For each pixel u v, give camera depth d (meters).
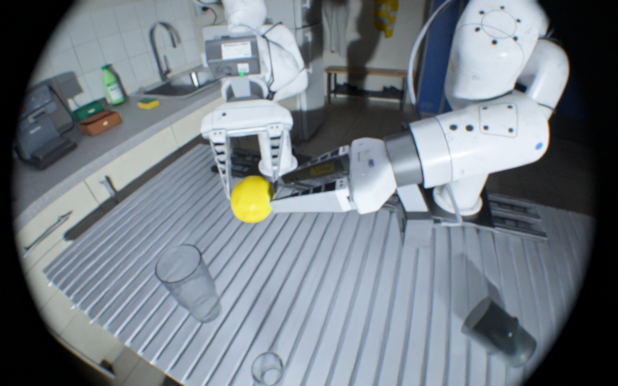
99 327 0.943
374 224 0.673
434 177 0.261
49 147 0.827
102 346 0.959
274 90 0.512
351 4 3.008
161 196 0.799
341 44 3.210
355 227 0.654
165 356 0.424
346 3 3.004
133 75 1.449
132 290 0.533
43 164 0.788
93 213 0.879
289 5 1.961
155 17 1.479
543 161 2.220
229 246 0.625
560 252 0.534
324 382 0.388
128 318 0.481
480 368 0.376
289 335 0.452
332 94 3.812
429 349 0.414
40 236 0.701
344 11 3.033
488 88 0.240
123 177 0.972
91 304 0.502
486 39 0.203
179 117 1.134
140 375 1.043
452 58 0.248
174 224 0.707
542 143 0.221
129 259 0.603
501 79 0.223
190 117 1.244
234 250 0.617
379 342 0.432
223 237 0.650
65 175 0.751
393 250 0.589
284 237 0.639
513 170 2.133
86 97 1.222
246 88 0.374
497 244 0.577
